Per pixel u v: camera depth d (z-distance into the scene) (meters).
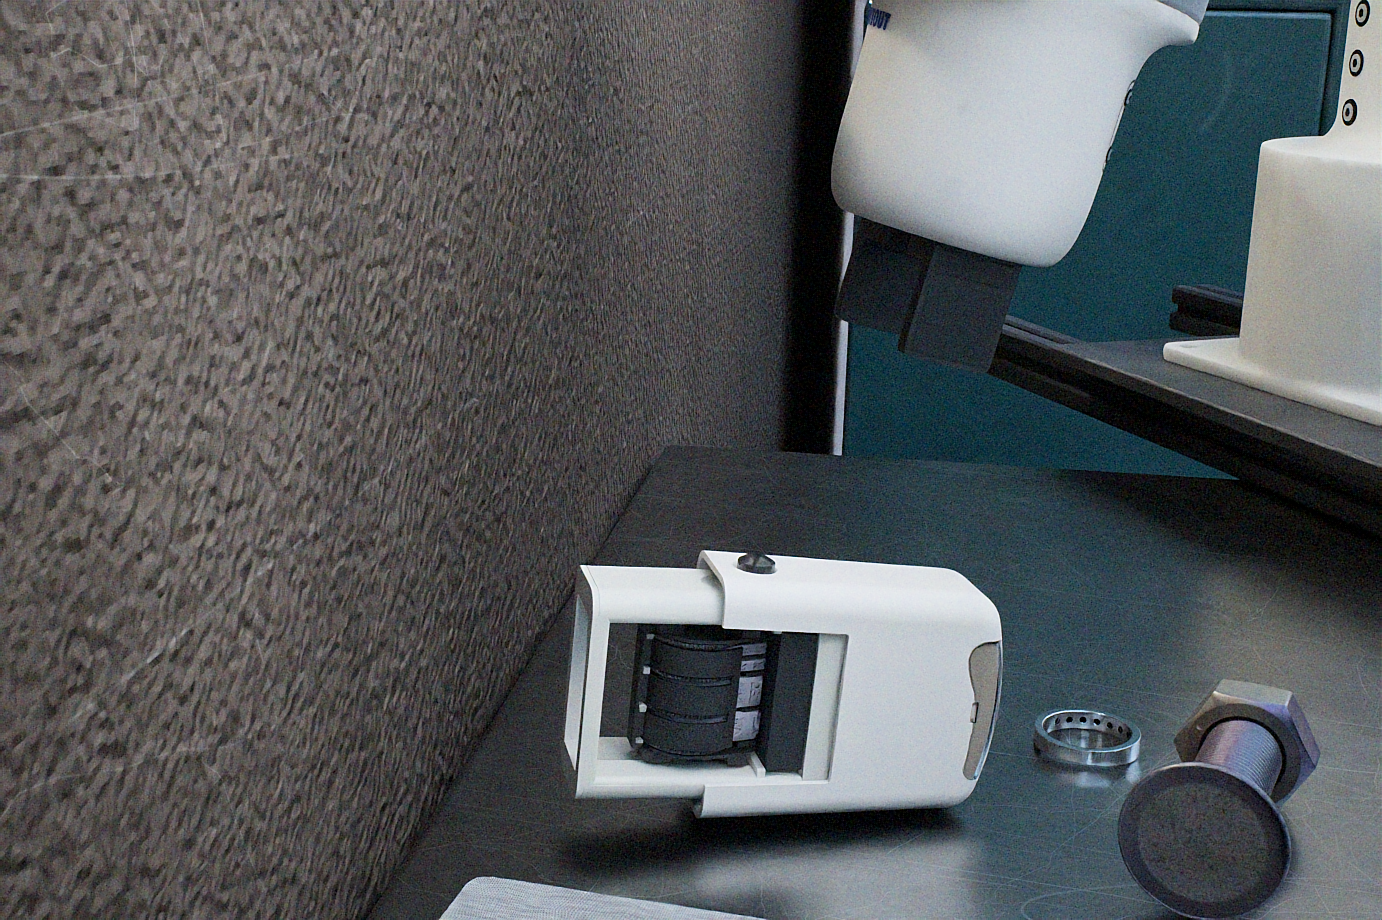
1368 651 0.408
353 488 0.281
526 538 0.406
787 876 0.300
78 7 0.183
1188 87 0.962
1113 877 0.302
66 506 0.187
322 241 0.259
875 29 0.373
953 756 0.317
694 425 0.686
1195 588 0.449
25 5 0.172
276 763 0.254
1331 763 0.348
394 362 0.298
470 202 0.340
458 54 0.325
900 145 0.356
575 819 0.319
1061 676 0.390
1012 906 0.292
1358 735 0.362
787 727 0.312
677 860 0.305
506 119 0.363
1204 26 0.952
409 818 0.324
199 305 0.218
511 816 0.320
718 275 0.731
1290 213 0.537
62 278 0.183
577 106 0.432
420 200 0.307
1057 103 0.342
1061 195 0.348
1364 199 0.513
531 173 0.388
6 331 0.173
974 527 0.497
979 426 1.029
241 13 0.225
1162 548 0.481
